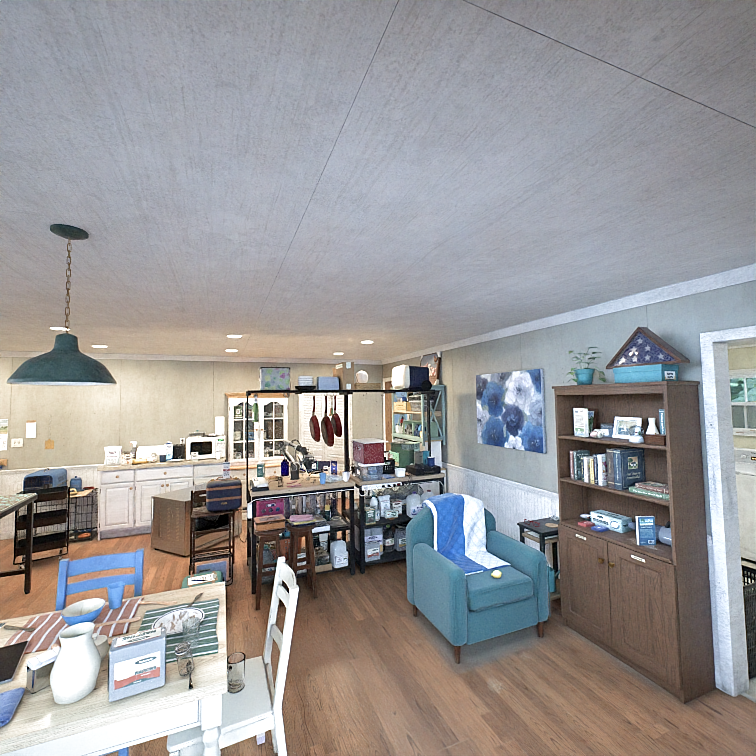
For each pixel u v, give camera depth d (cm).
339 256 189.6
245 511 563.8
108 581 205.1
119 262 193.2
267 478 409.6
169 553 441.4
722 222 158.3
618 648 249.1
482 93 89.3
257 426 586.9
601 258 197.7
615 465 258.3
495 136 104.1
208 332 392.5
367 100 90.9
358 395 685.0
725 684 223.4
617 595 250.0
